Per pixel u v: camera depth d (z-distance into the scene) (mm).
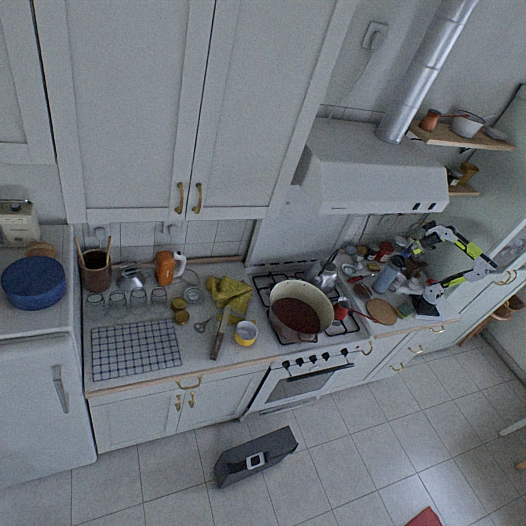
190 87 883
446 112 1674
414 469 2233
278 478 2008
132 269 1630
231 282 1707
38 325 1047
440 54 1209
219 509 1834
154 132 944
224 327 1339
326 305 1719
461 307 2388
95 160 946
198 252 1802
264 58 899
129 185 1034
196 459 1977
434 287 1889
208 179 1112
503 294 2485
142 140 949
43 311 1083
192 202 1146
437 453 2348
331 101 1426
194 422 1915
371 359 2136
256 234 1721
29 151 866
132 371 1335
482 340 3249
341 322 1796
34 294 1034
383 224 2143
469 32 1405
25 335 1023
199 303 1651
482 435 2529
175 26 785
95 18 728
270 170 1167
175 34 796
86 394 1241
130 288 1599
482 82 1614
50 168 1246
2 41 706
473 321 2716
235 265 1891
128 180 1022
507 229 1805
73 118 845
